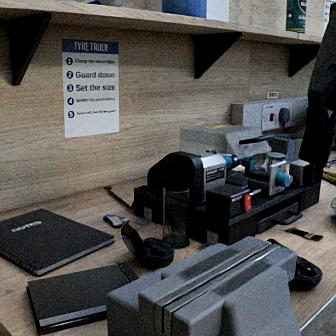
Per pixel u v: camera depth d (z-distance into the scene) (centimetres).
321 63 38.3
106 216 73.9
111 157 95.0
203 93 114.4
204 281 29.5
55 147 83.8
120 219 72.4
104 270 52.4
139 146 100.7
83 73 85.1
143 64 96.6
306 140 41.4
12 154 77.2
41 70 78.1
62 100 82.8
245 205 62.0
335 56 37.1
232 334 26.7
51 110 81.5
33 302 44.6
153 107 101.6
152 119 102.1
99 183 93.9
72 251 58.8
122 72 92.5
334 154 130.9
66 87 82.8
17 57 70.9
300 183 76.8
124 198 86.5
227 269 31.4
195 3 85.7
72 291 47.1
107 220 73.4
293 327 30.6
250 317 27.5
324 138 39.8
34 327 42.8
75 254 58.0
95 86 87.9
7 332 42.4
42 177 82.9
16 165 78.2
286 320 30.3
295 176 77.3
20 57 70.0
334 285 51.3
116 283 49.2
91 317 43.8
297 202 76.2
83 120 87.4
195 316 25.2
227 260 32.7
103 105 90.5
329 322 138.4
